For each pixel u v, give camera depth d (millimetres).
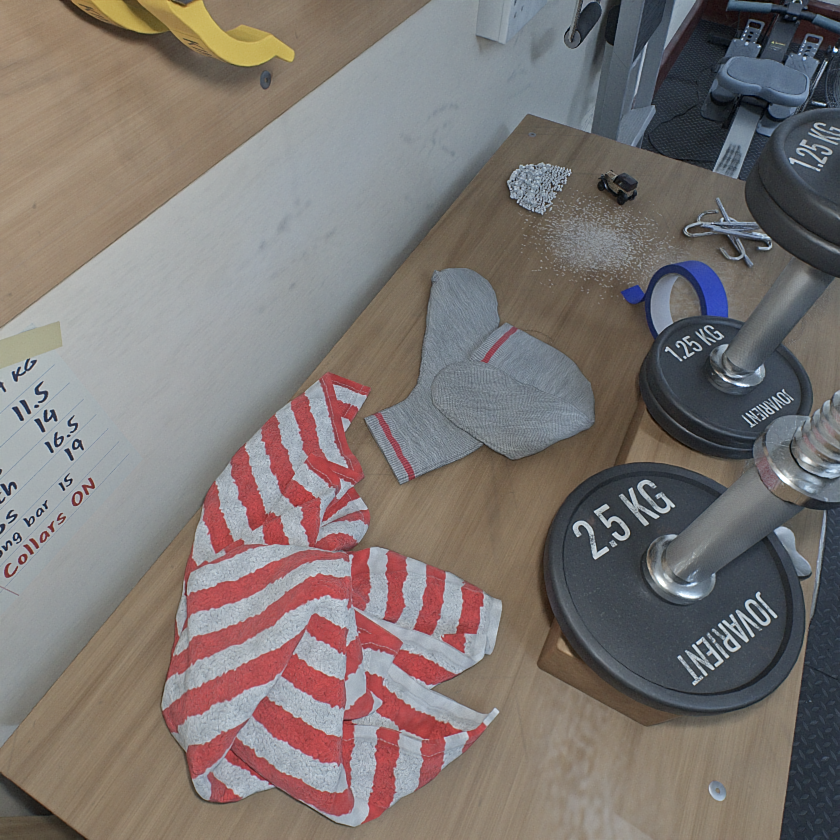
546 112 1188
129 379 432
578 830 393
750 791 410
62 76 280
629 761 417
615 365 626
